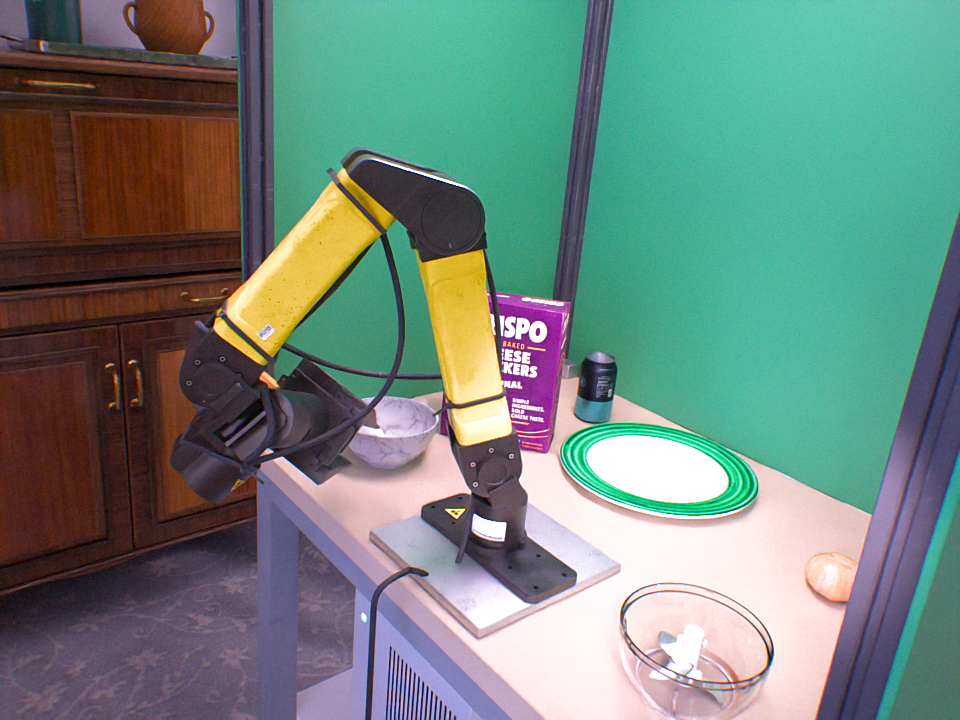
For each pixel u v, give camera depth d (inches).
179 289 63.57
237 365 27.50
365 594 35.84
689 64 45.51
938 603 16.48
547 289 54.93
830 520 40.16
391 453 39.32
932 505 15.44
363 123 42.05
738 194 44.26
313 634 69.96
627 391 52.85
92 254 58.62
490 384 30.63
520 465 31.84
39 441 60.19
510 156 49.11
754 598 33.32
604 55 49.86
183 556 78.99
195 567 77.49
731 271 45.32
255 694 62.92
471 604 30.59
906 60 36.59
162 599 72.66
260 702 49.10
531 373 42.80
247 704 61.90
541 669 28.18
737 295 45.24
